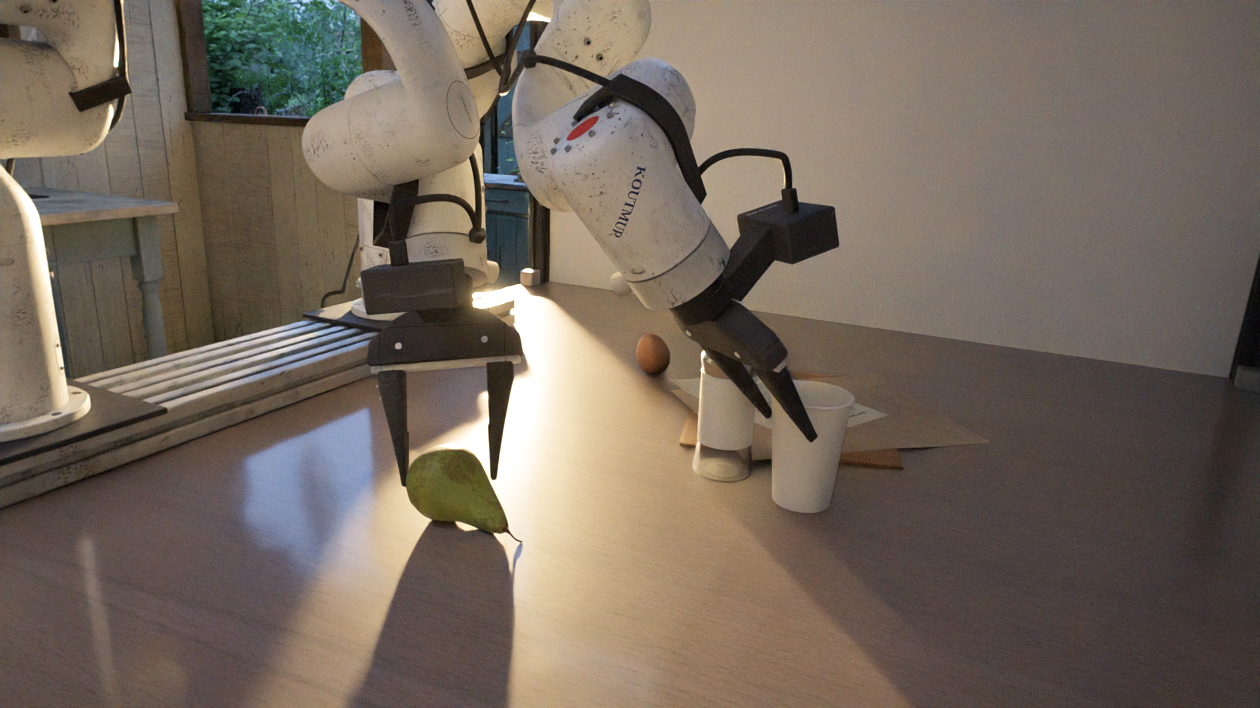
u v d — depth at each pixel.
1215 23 1.032
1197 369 1.126
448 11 0.927
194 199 3.254
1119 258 1.139
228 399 0.821
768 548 0.630
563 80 0.691
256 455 0.764
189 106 3.158
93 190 2.900
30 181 2.715
